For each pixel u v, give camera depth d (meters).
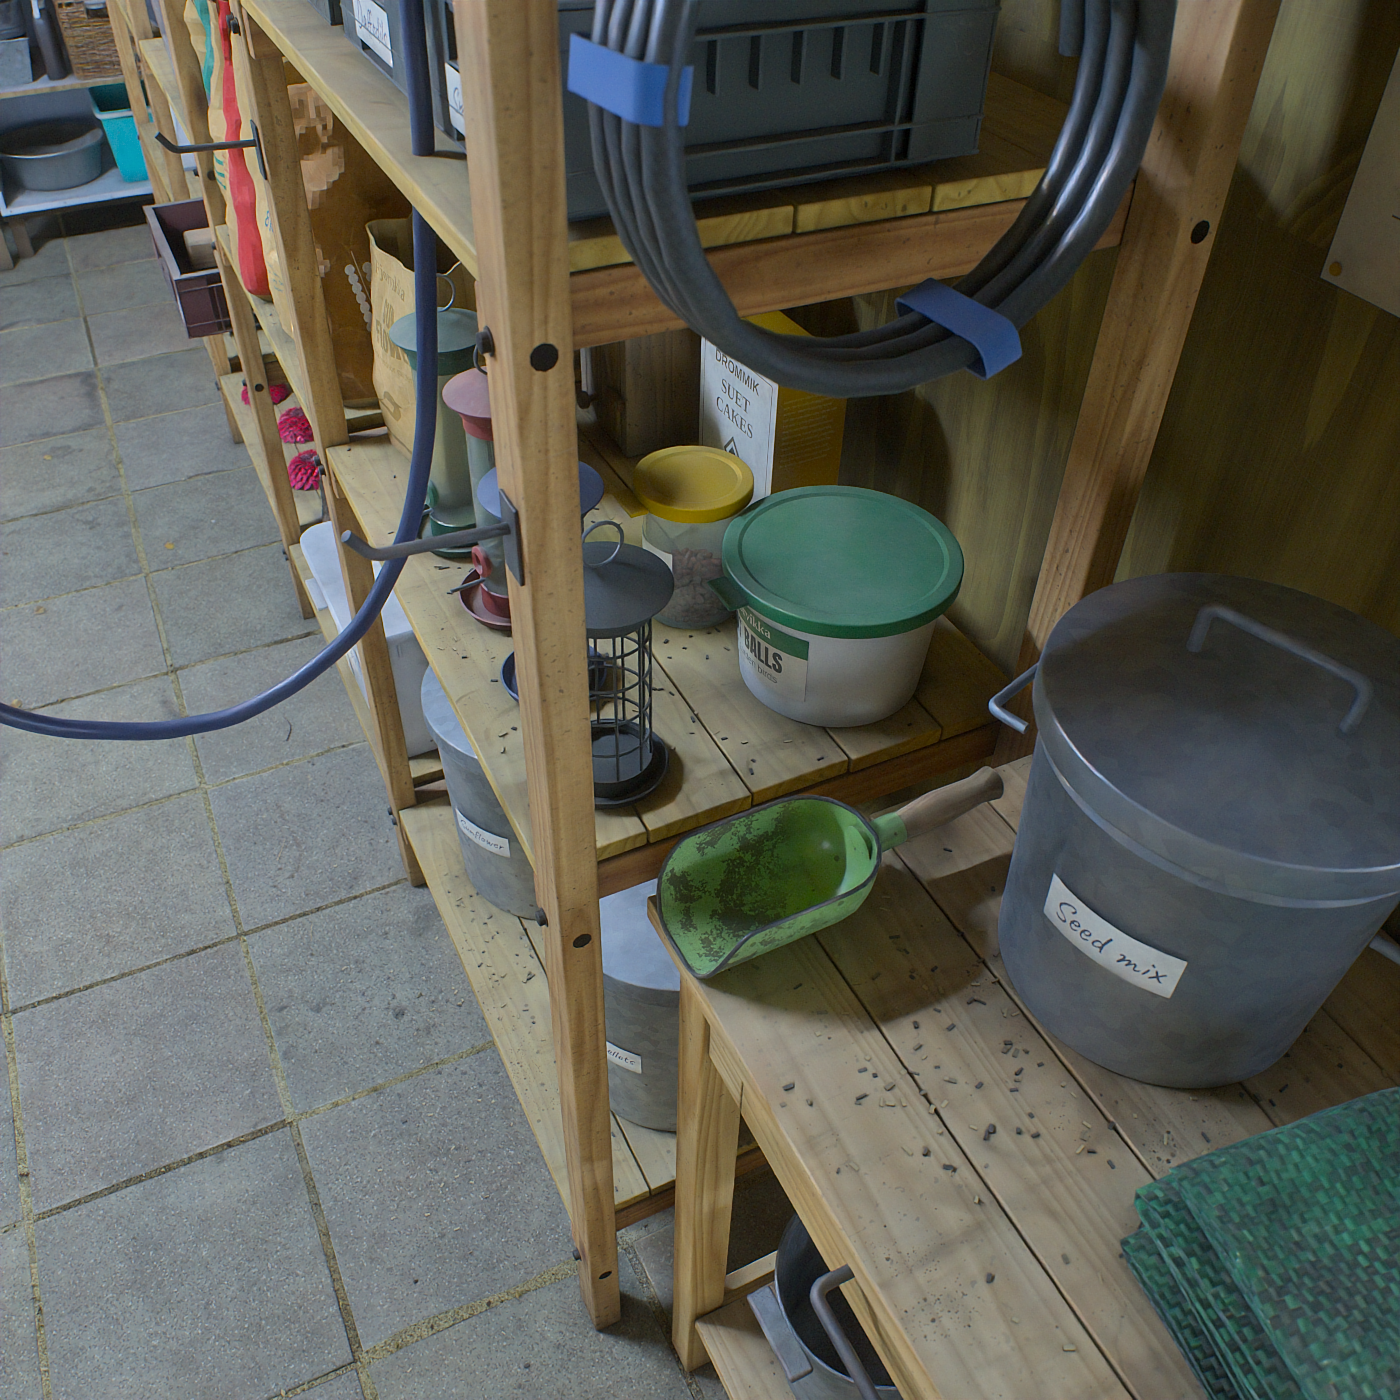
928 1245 0.739
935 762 1.153
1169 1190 0.688
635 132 0.500
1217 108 0.750
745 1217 1.622
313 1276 1.547
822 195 0.740
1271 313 0.879
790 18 0.676
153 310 3.632
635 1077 1.429
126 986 1.866
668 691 1.157
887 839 0.921
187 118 1.886
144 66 2.468
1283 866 0.641
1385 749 0.693
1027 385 1.148
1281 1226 0.642
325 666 0.996
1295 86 0.807
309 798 2.169
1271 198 0.850
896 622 1.020
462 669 1.174
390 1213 1.614
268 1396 1.438
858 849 0.930
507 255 0.605
